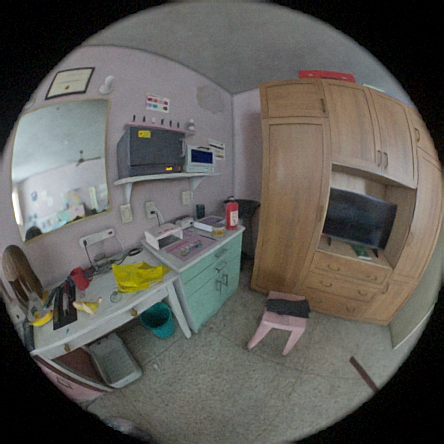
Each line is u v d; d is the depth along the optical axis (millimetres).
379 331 371
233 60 597
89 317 283
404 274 296
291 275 1026
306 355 584
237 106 1317
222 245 887
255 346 772
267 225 1048
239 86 1056
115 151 595
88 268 545
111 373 345
